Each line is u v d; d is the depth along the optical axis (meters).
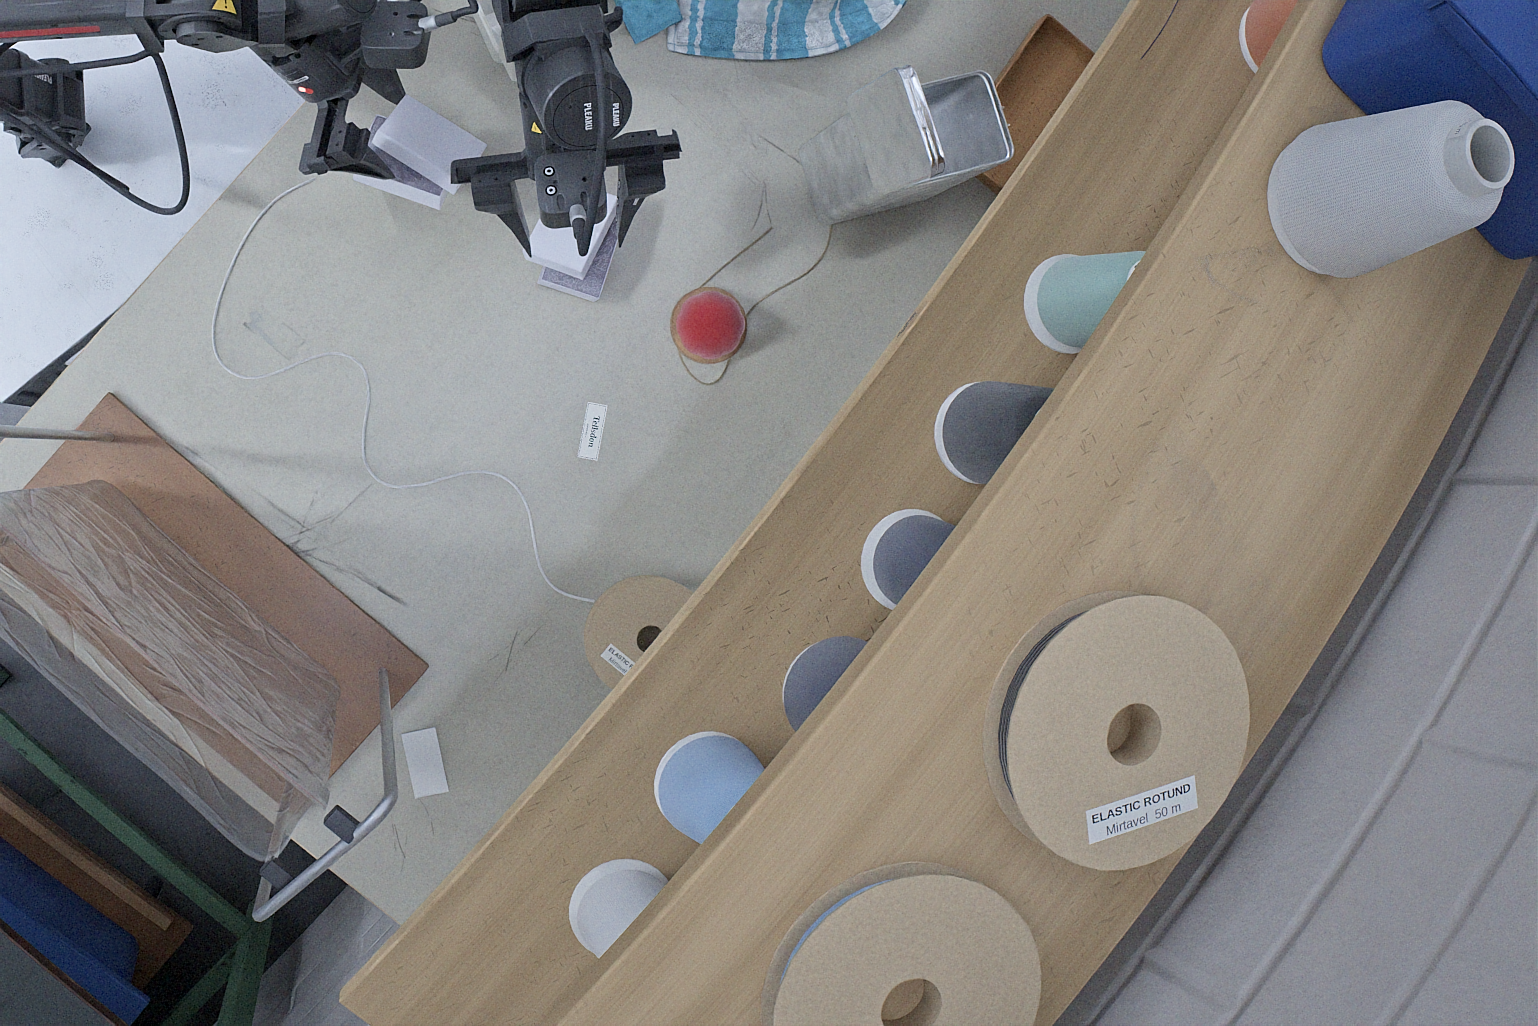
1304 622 0.499
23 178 1.371
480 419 1.228
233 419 1.229
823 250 1.255
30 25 0.964
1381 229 0.467
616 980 0.478
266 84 1.387
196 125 1.380
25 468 1.220
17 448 1.224
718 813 0.661
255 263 1.254
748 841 0.488
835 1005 0.458
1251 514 0.508
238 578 1.192
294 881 0.753
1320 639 0.498
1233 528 0.507
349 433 1.226
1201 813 0.463
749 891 0.484
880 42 1.291
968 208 1.262
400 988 0.734
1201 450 0.513
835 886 0.483
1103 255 0.748
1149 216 0.814
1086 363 0.522
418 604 1.199
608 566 1.204
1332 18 0.547
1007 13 1.297
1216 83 0.830
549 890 0.744
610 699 0.769
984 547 0.507
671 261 1.253
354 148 1.079
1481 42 0.442
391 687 1.174
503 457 1.222
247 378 1.234
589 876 0.742
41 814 1.799
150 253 1.357
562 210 0.948
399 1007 0.731
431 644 1.193
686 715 0.762
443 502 1.215
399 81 1.180
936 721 0.495
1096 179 0.819
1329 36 0.537
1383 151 0.458
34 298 1.349
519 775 1.171
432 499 1.216
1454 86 0.476
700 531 1.209
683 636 0.771
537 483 1.218
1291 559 0.504
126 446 1.212
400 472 1.220
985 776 0.491
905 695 0.497
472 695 1.184
